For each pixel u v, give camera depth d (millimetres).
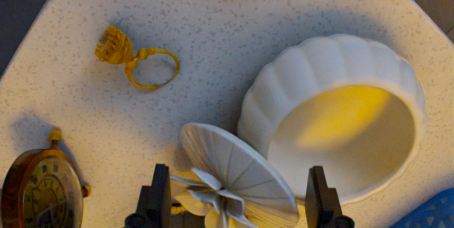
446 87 301
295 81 235
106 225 351
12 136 293
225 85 285
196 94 287
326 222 238
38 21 248
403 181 353
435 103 309
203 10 254
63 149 303
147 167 319
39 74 267
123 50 246
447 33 1158
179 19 256
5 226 249
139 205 248
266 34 267
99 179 322
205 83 283
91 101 283
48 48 258
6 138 293
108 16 251
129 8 249
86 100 282
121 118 292
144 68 273
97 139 300
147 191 258
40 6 516
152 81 278
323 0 257
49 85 273
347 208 364
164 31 260
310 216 260
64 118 288
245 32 265
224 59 274
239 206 252
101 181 323
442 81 298
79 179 309
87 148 304
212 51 270
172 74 277
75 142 300
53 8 244
